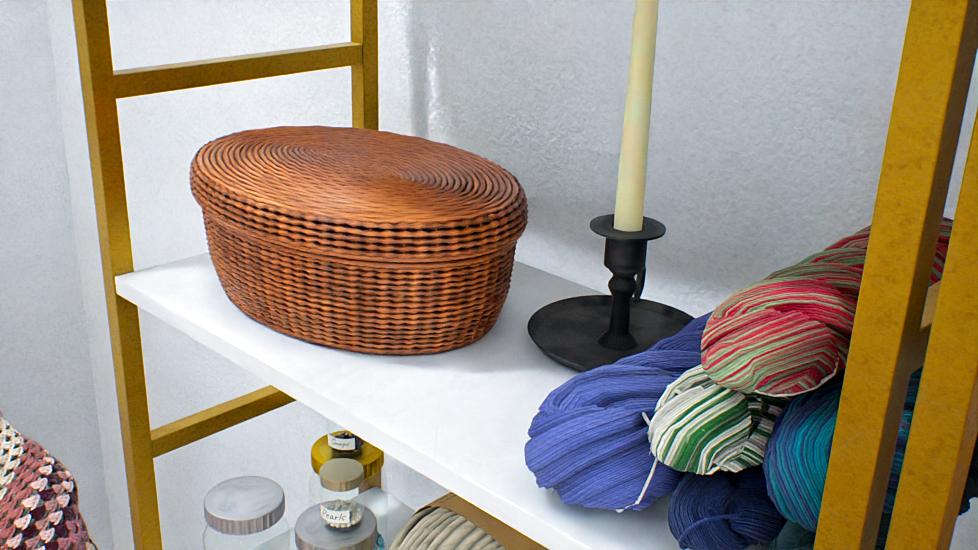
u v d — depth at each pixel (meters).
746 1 0.798
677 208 0.892
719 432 0.511
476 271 0.749
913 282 0.398
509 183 0.804
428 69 1.065
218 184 0.779
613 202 0.939
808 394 0.519
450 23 1.026
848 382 0.426
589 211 0.962
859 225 0.780
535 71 0.965
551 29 0.939
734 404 0.520
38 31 1.638
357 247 0.715
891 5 0.723
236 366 1.501
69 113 1.676
